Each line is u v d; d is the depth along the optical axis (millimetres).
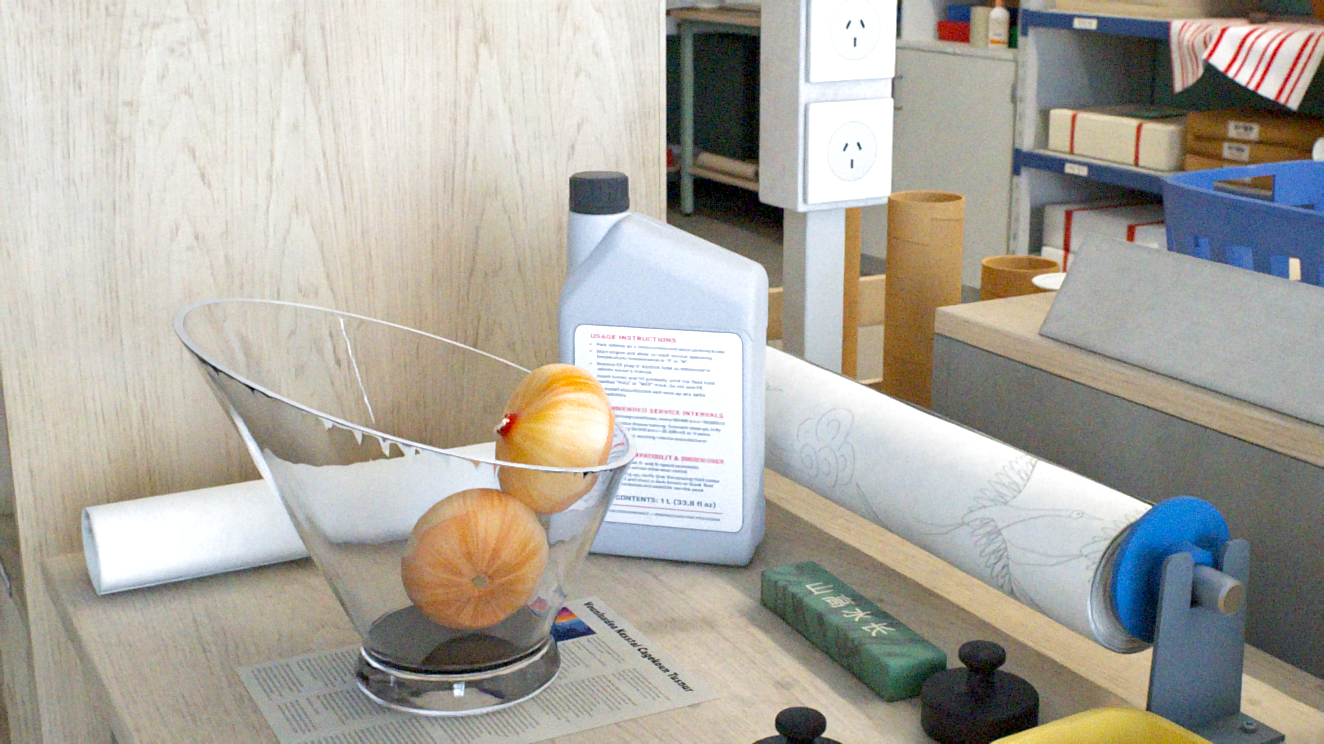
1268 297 1134
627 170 1410
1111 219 4726
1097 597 932
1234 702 938
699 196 7361
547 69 1355
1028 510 981
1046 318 1293
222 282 1270
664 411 1141
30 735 1578
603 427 965
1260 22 4180
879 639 989
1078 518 952
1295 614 1088
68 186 1201
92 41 1186
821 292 1471
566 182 1386
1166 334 1192
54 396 1230
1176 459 1164
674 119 7772
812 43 1368
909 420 1111
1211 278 1179
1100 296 1256
